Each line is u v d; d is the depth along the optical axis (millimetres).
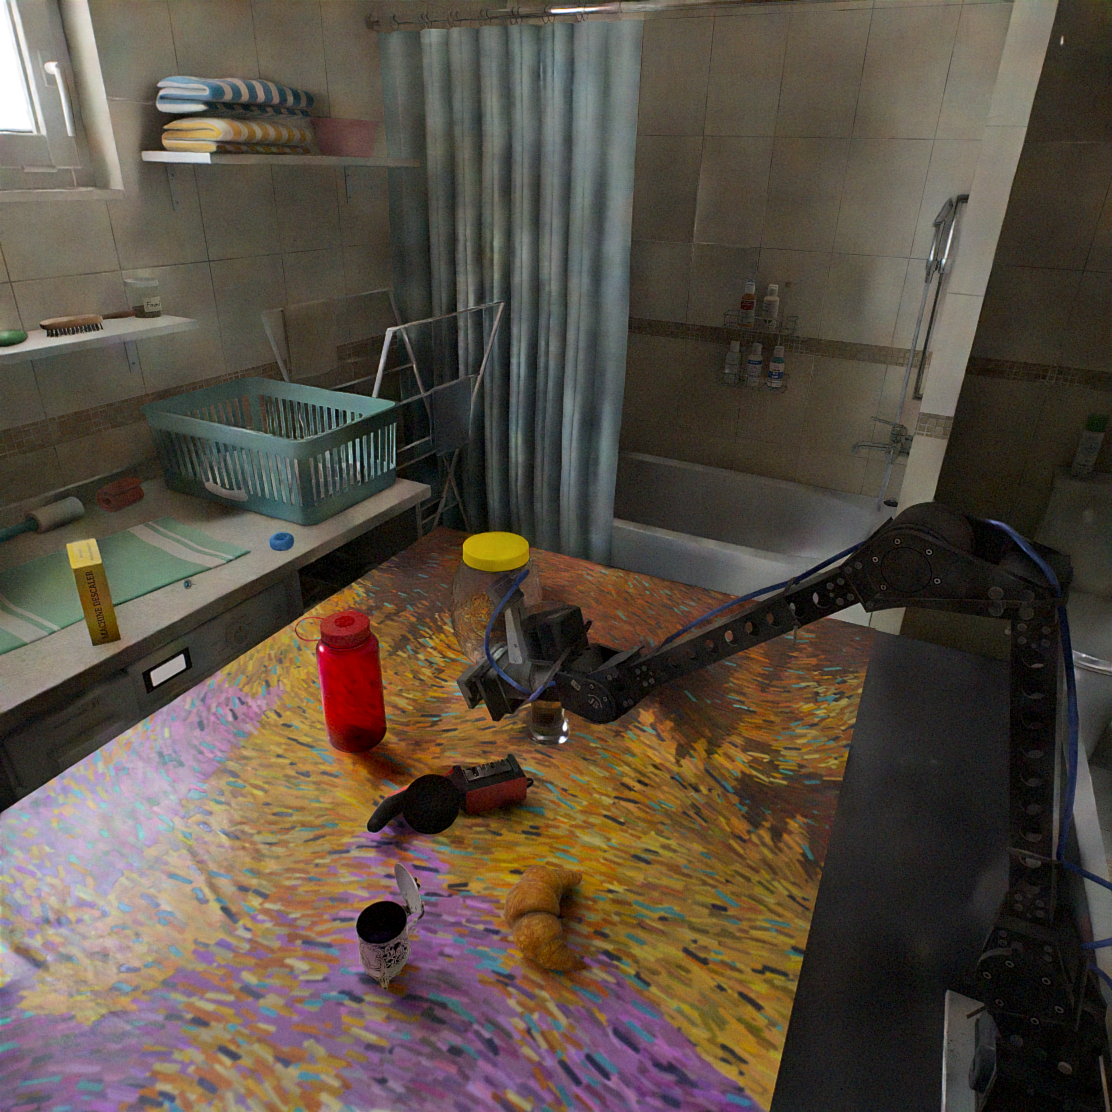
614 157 2155
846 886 979
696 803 1097
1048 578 578
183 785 1101
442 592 1611
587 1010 825
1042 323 2513
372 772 1135
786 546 3101
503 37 2161
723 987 852
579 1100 745
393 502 1917
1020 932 679
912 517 637
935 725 1269
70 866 972
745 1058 785
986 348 2610
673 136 2804
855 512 2885
